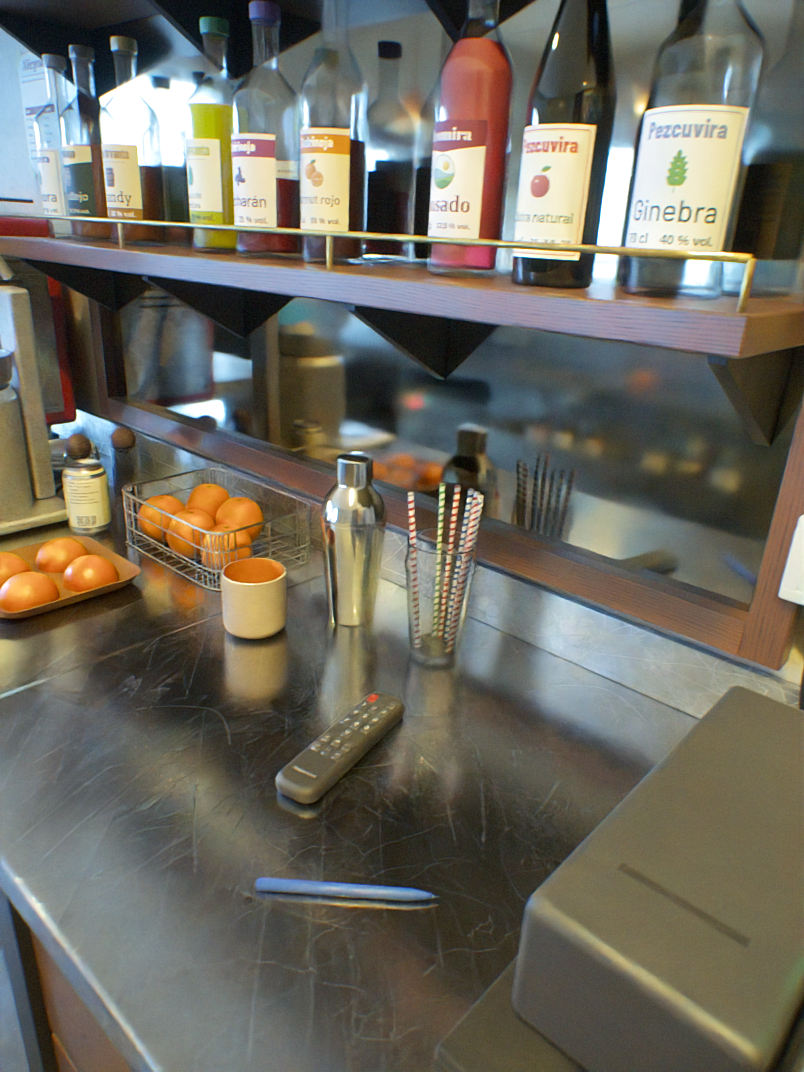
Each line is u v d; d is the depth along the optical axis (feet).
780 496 2.265
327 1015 1.617
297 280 2.599
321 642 3.074
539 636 3.102
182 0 3.220
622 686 2.881
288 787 2.203
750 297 2.248
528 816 2.206
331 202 2.737
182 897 1.880
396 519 3.416
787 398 2.250
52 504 4.143
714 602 2.554
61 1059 2.366
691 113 1.818
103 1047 1.977
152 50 3.866
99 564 3.393
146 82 3.967
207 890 1.904
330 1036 1.575
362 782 2.306
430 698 2.742
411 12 2.784
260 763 2.363
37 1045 2.371
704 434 2.445
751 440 2.350
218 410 4.281
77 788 2.219
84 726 2.490
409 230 3.044
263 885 1.898
